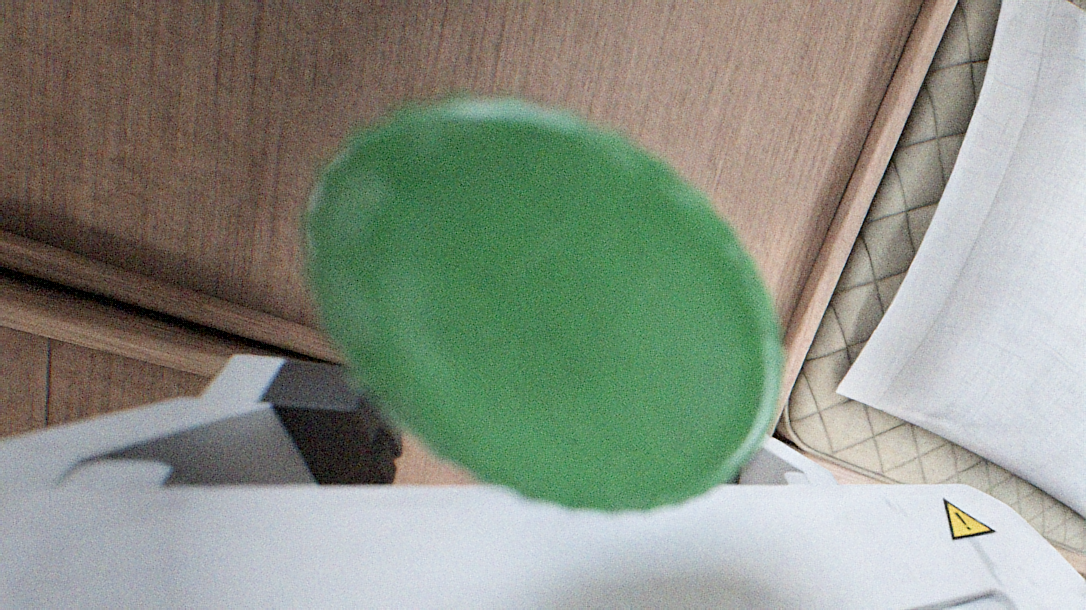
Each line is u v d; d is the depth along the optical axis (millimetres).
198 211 221
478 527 54
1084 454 495
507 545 54
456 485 280
